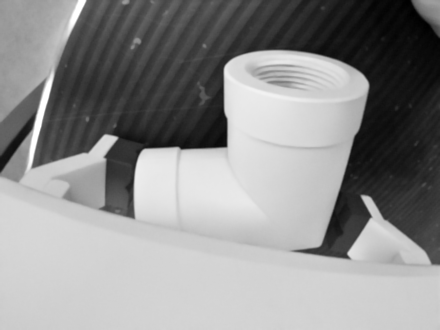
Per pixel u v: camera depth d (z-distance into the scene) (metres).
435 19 0.065
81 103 0.095
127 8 0.079
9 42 0.823
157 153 0.091
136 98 0.097
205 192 0.083
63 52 0.084
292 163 0.071
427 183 0.136
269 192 0.078
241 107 0.069
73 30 0.080
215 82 0.097
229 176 0.085
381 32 0.090
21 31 0.812
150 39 0.086
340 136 0.068
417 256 0.078
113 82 0.093
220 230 0.083
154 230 0.054
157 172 0.084
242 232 0.084
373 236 0.094
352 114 0.066
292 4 0.083
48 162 0.108
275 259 0.056
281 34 0.089
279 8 0.084
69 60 0.086
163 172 0.084
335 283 0.053
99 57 0.087
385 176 0.129
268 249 0.059
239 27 0.087
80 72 0.089
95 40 0.084
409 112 0.110
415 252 0.080
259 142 0.072
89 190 0.083
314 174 0.073
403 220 0.151
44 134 0.100
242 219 0.083
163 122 0.103
